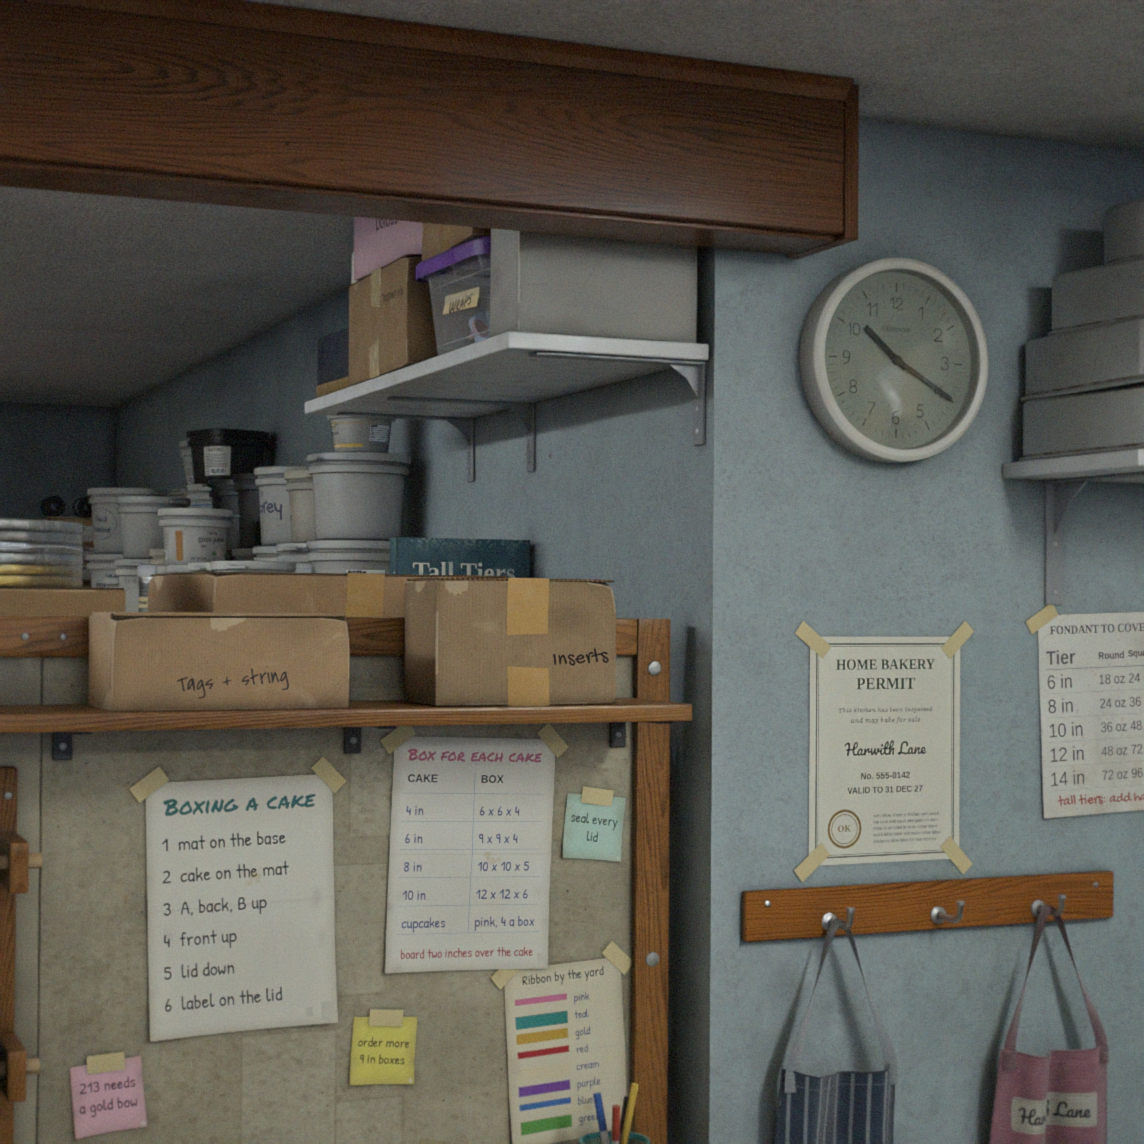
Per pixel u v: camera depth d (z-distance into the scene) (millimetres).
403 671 2275
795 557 2401
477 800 2306
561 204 2134
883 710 2445
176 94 1973
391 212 2142
